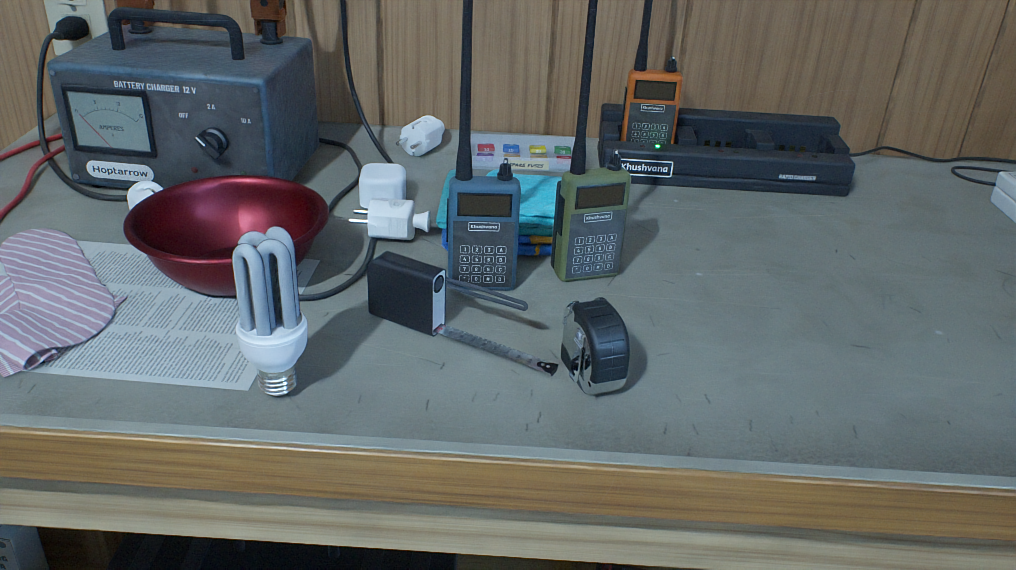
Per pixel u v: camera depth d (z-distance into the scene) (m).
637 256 0.815
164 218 0.753
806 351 0.692
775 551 0.645
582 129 0.703
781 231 0.875
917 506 0.569
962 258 0.843
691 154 0.938
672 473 0.564
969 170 1.042
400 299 0.678
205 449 0.569
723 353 0.683
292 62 0.869
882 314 0.746
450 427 0.591
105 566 1.373
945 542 0.634
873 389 0.652
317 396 0.613
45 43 0.964
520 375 0.646
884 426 0.615
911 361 0.687
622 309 0.733
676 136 0.976
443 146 1.027
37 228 0.805
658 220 0.883
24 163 0.928
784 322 0.727
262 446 0.567
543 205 0.834
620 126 0.985
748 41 1.014
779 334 0.711
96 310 0.683
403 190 0.868
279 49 0.880
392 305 0.685
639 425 0.603
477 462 0.565
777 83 1.037
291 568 1.086
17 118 1.097
